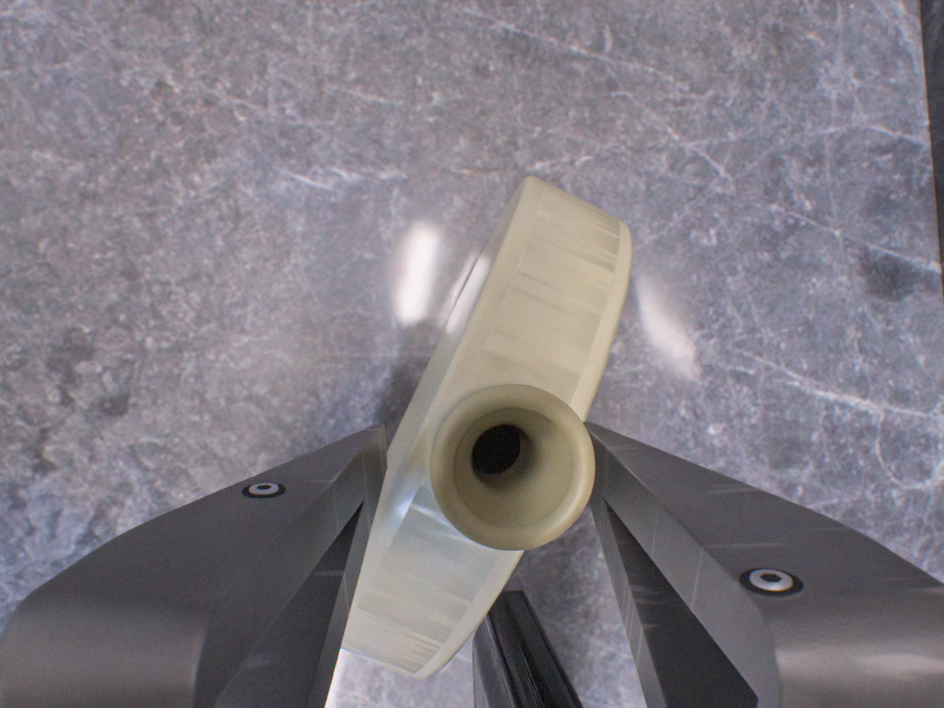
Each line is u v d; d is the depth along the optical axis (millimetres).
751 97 251
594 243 161
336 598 114
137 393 232
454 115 242
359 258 239
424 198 241
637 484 108
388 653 162
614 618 247
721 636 80
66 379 230
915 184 257
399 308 240
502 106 243
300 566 96
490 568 144
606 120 247
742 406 251
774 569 77
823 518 90
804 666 67
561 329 146
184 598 73
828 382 254
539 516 118
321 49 238
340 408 238
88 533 231
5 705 68
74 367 231
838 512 255
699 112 250
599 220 170
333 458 120
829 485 254
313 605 113
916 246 257
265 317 236
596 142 246
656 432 248
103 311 231
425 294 241
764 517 91
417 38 241
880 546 82
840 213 255
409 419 178
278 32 236
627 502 113
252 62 236
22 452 229
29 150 229
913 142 257
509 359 142
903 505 257
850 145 255
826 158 254
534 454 129
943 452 258
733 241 251
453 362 141
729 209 251
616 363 247
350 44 239
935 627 69
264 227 236
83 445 231
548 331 145
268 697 103
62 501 230
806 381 253
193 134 234
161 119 233
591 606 246
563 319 147
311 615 112
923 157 257
